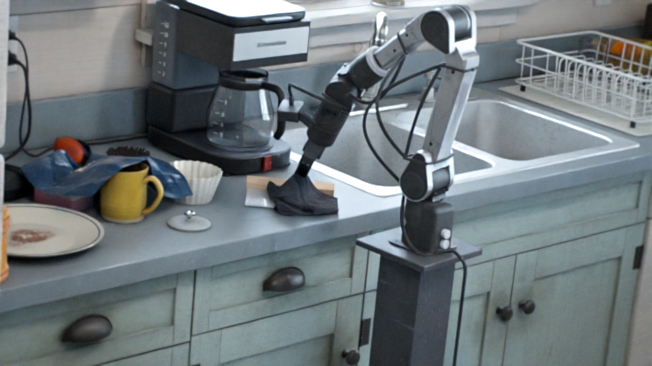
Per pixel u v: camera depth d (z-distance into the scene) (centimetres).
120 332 295.2
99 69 350.2
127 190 302.3
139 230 302.2
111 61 351.7
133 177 302.0
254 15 328.6
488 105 412.9
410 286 302.5
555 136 400.8
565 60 450.2
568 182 363.2
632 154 378.8
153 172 315.6
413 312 303.0
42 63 340.2
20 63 327.5
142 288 294.7
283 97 335.8
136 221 305.5
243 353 316.2
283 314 320.5
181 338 304.3
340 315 331.4
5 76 244.3
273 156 341.0
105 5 346.5
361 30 396.2
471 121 411.4
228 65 328.5
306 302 323.8
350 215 320.7
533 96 418.4
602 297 392.0
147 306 297.7
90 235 292.8
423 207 300.3
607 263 389.4
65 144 327.5
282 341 322.4
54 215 300.9
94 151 344.7
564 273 379.1
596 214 380.9
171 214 312.0
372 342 311.4
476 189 343.5
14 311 277.3
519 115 408.6
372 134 387.3
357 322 335.4
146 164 306.7
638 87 440.3
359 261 330.6
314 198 323.6
